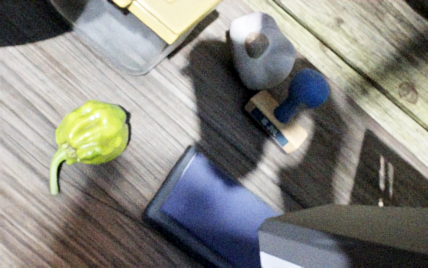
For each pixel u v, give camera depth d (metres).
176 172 0.286
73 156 0.243
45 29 0.312
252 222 0.294
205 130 0.341
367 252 0.057
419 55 0.484
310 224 0.074
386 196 0.426
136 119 0.309
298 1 0.506
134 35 0.362
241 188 0.307
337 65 0.534
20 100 0.267
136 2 0.279
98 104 0.252
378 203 0.411
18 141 0.250
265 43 0.378
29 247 0.220
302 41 0.536
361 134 0.470
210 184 0.293
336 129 0.448
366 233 0.063
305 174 0.377
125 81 0.325
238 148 0.353
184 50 0.387
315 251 0.067
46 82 0.285
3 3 0.305
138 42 0.359
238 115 0.374
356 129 0.471
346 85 0.541
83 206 0.248
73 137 0.238
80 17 0.339
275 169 0.359
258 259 0.278
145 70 0.344
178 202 0.270
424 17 0.465
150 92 0.332
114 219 0.254
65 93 0.288
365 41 0.499
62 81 0.293
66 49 0.311
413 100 0.509
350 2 0.486
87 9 0.349
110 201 0.260
